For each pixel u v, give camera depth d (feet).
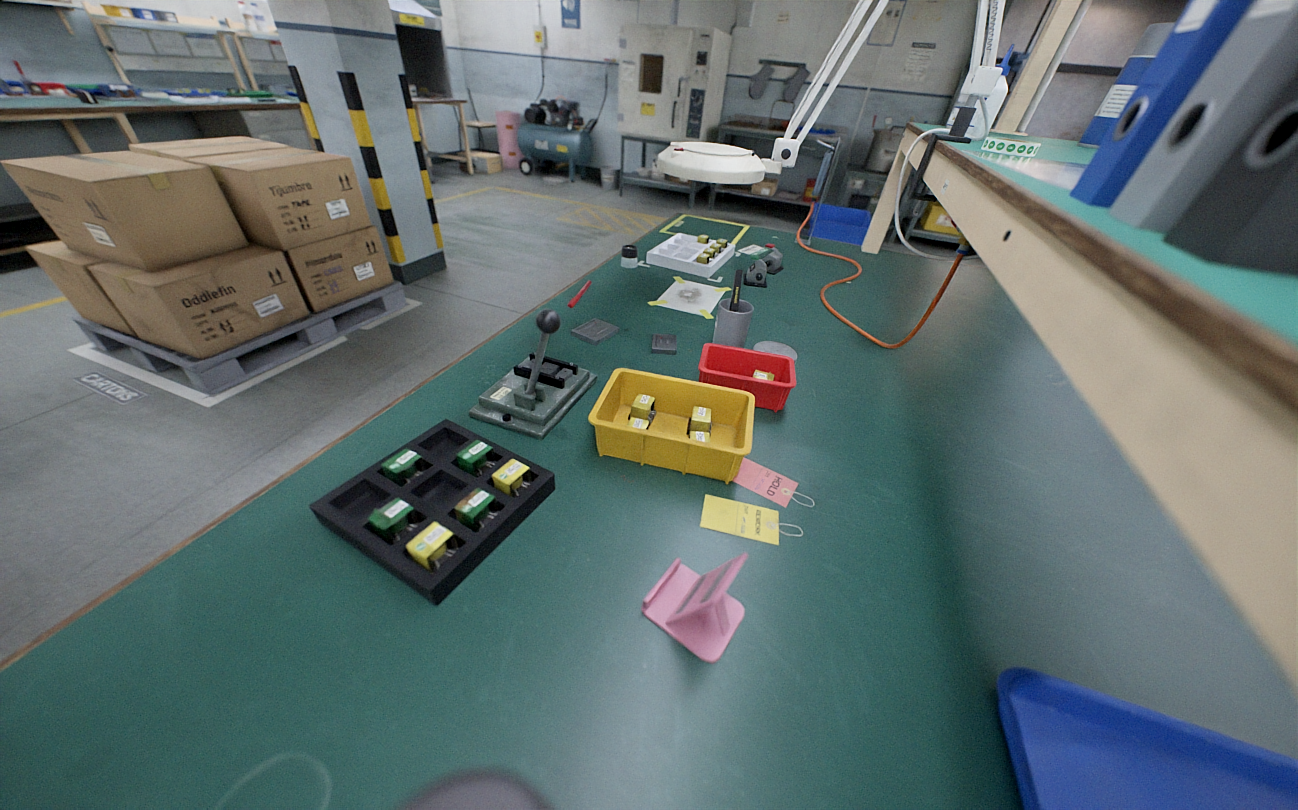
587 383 2.254
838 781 1.065
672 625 1.320
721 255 3.872
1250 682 1.337
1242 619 1.507
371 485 1.585
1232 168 0.740
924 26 12.770
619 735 1.103
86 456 4.748
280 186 5.748
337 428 5.400
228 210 5.715
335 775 1.000
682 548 1.553
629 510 1.668
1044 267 0.993
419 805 0.400
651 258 3.791
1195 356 0.569
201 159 5.692
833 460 1.985
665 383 2.048
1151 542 1.750
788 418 2.209
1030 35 12.033
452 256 10.233
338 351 6.736
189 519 4.243
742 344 2.665
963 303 3.669
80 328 6.132
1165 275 0.652
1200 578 1.629
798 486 1.839
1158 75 0.998
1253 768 1.109
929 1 12.454
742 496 1.770
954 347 2.998
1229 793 1.101
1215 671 1.355
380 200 7.778
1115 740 1.174
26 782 0.951
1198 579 1.625
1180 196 0.874
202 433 5.153
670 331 2.851
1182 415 0.563
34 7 8.591
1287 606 0.406
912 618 1.413
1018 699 1.233
